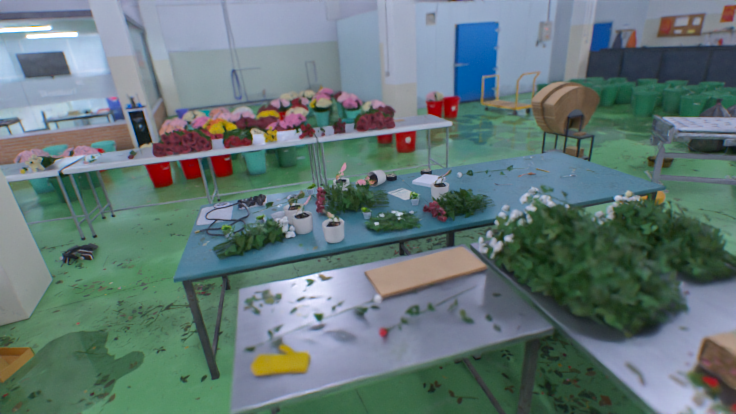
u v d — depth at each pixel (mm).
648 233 1809
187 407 2206
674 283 1539
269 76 14752
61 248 4276
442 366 2348
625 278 1502
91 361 2606
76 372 2522
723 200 4191
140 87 8431
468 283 1778
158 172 5951
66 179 5581
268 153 7575
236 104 14551
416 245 3760
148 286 3424
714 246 1704
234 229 2562
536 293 1675
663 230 1834
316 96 10268
